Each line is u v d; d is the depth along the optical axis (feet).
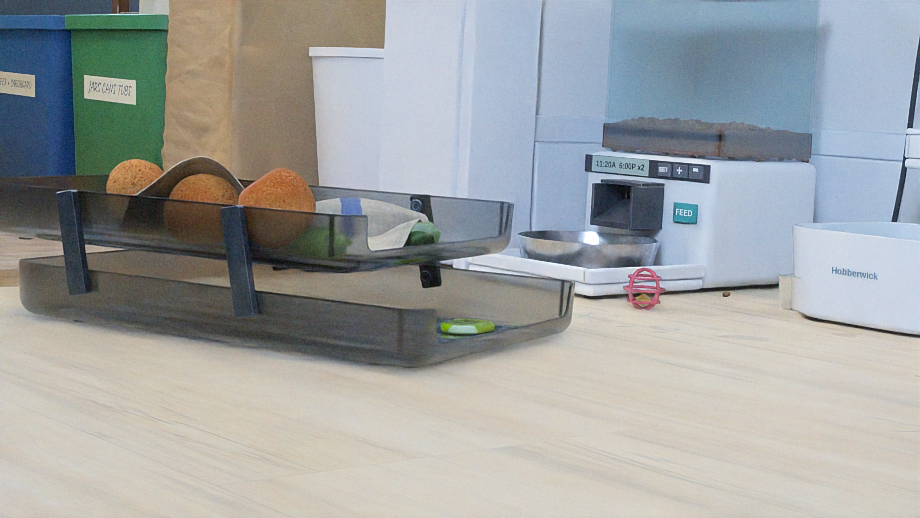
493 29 5.758
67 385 3.308
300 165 7.347
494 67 5.781
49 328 4.031
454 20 5.754
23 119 8.732
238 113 7.091
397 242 4.018
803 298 4.879
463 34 5.750
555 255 5.291
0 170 9.001
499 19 5.771
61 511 2.356
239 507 2.426
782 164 5.640
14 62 8.766
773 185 5.599
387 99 6.097
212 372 3.534
